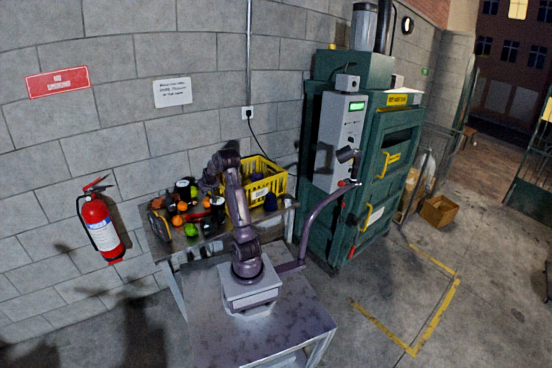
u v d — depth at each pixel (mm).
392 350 1273
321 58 1423
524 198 2515
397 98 1372
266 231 1280
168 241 1025
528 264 1790
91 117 940
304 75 1637
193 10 1012
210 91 1276
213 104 1323
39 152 831
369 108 1238
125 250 1209
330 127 1197
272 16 1282
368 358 1241
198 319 797
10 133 712
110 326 1298
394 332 1391
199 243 1033
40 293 1024
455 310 1484
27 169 815
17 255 880
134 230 1324
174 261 1620
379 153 1400
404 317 1491
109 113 989
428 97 3312
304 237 797
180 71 1123
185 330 1380
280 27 1349
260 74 1422
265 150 1720
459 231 2364
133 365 1100
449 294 1628
